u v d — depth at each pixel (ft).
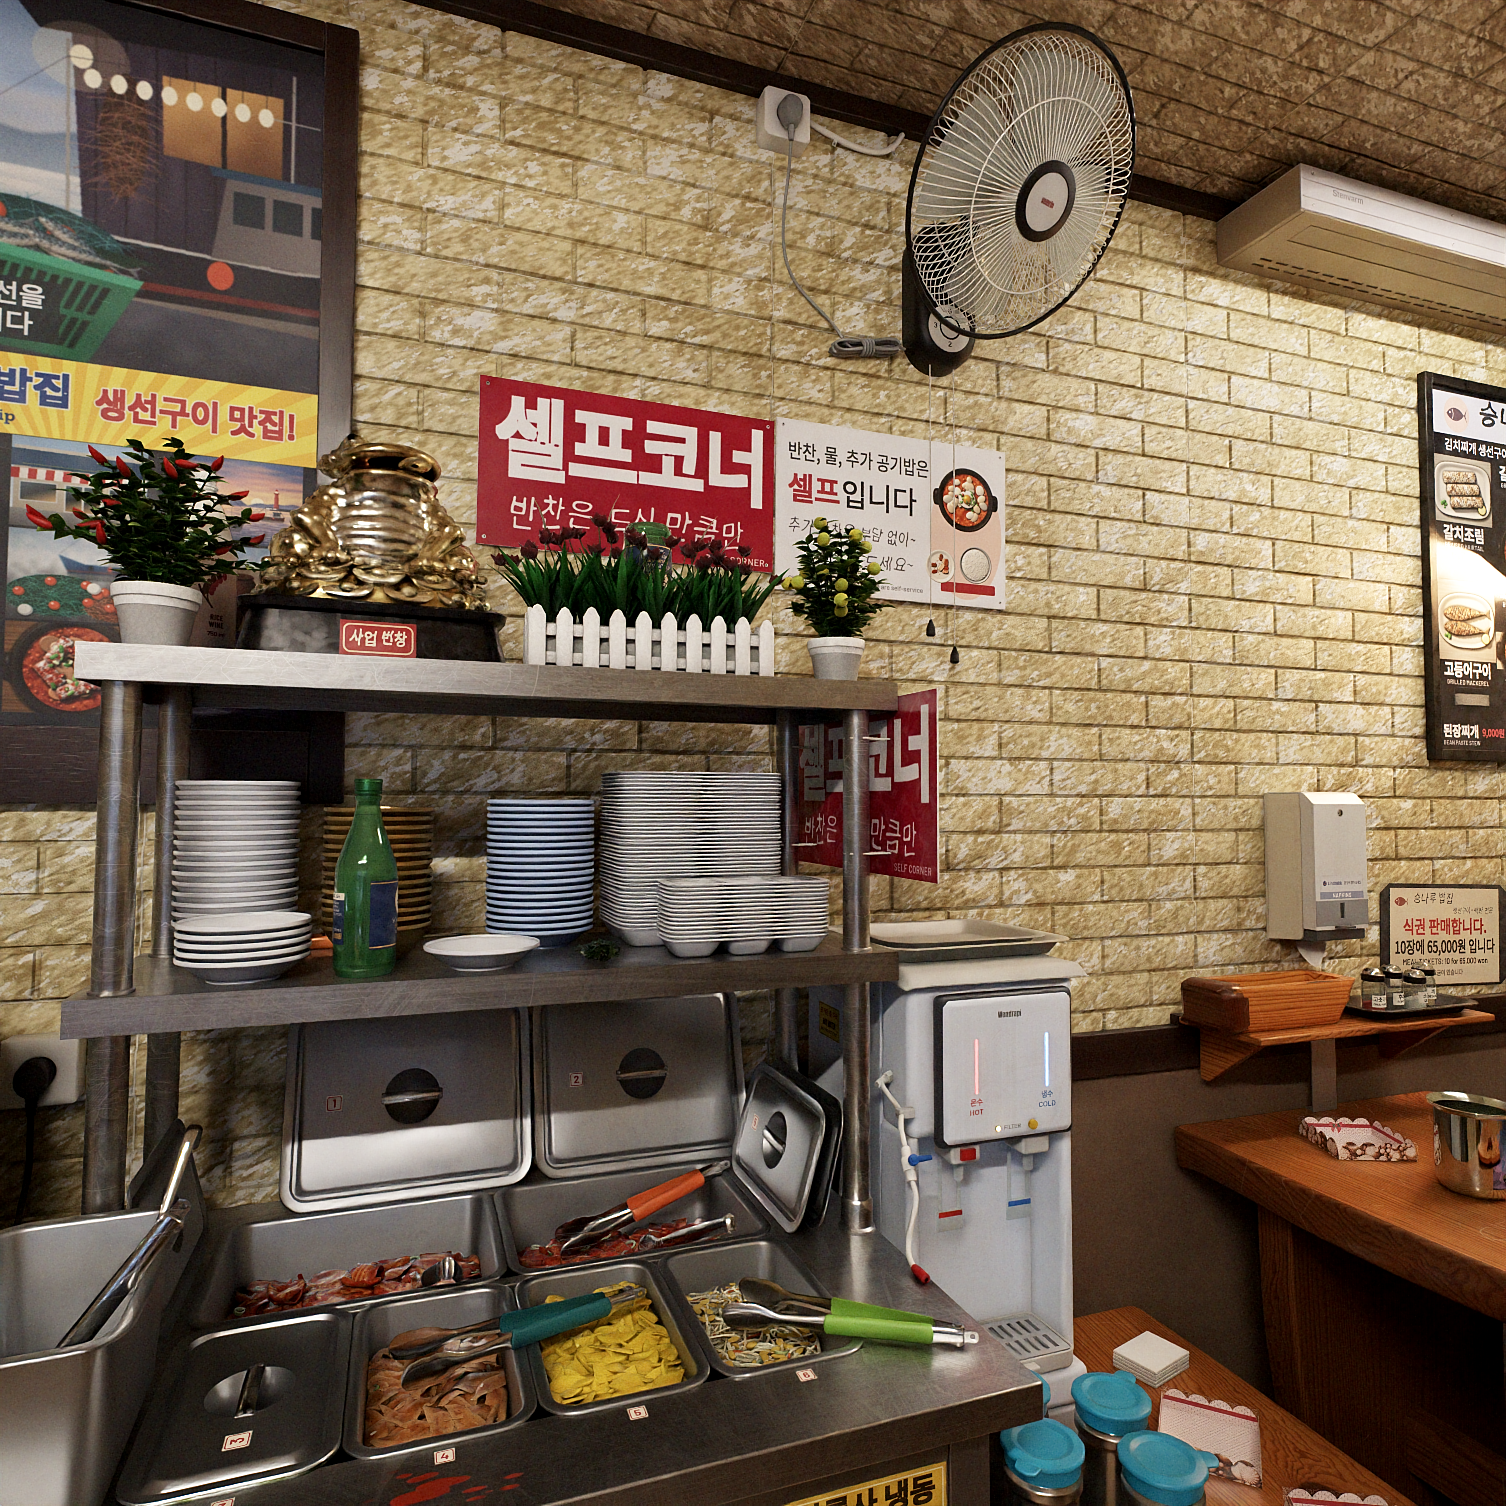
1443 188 6.426
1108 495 6.159
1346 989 5.878
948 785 5.674
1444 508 7.186
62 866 4.134
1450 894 7.068
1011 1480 3.243
